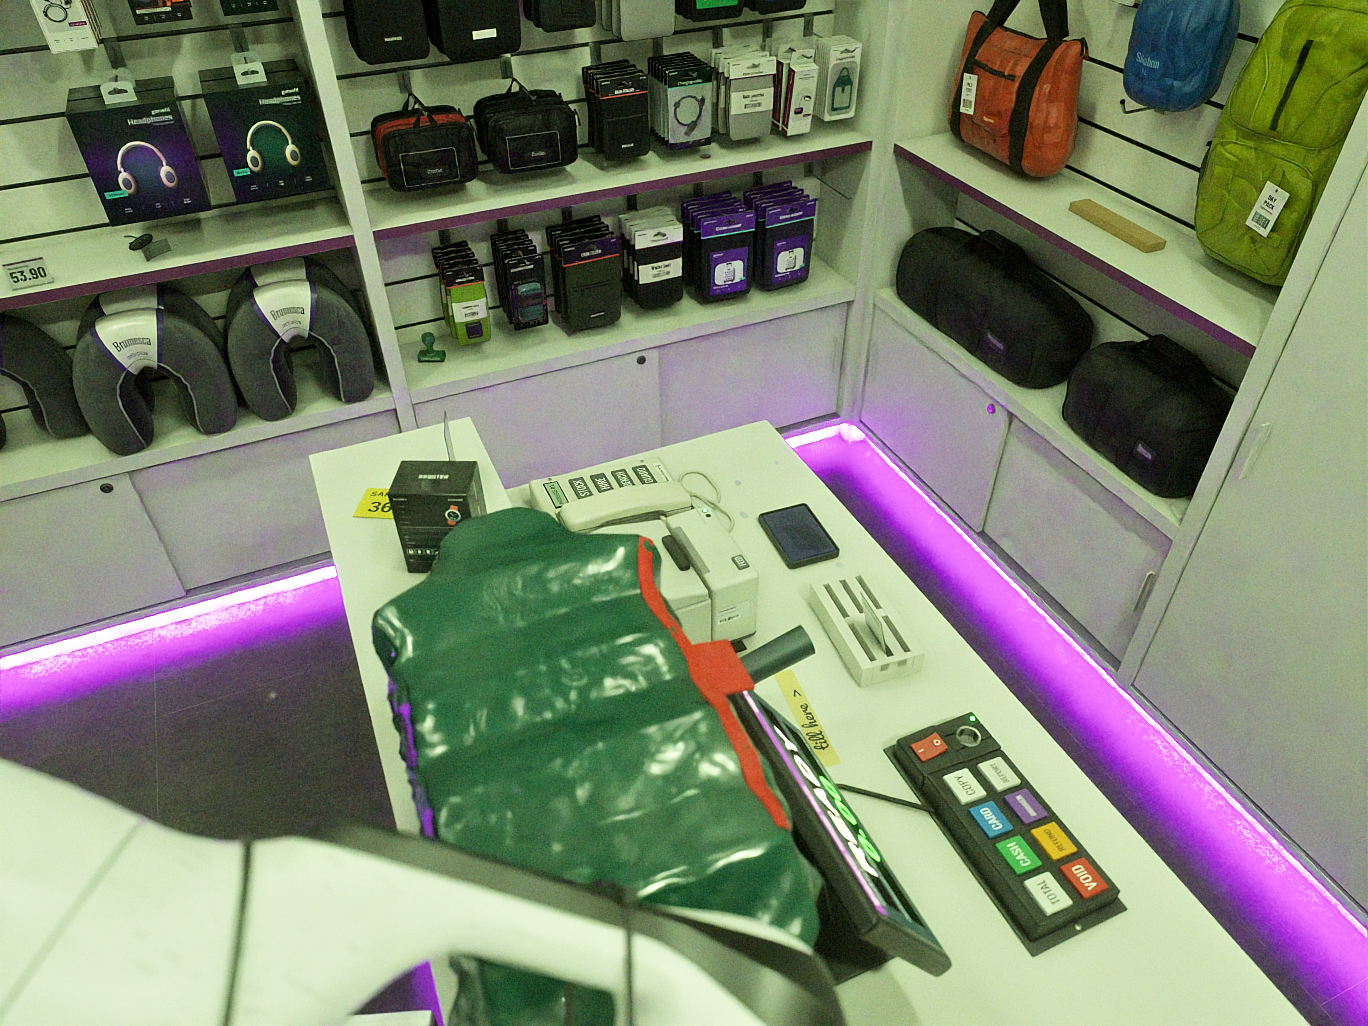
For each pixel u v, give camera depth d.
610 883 0.413
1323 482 1.508
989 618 2.346
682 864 0.546
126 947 0.301
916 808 0.991
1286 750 1.713
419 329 2.354
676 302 2.496
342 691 2.207
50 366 1.965
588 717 0.641
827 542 1.299
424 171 1.940
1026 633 2.307
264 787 2.015
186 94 1.867
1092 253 1.810
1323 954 1.711
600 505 1.263
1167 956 0.879
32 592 2.125
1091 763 2.024
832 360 2.695
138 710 2.176
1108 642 2.099
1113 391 1.882
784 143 2.285
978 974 0.869
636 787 0.590
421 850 0.370
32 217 1.886
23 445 2.059
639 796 0.587
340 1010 0.339
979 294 2.178
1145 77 1.670
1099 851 0.959
